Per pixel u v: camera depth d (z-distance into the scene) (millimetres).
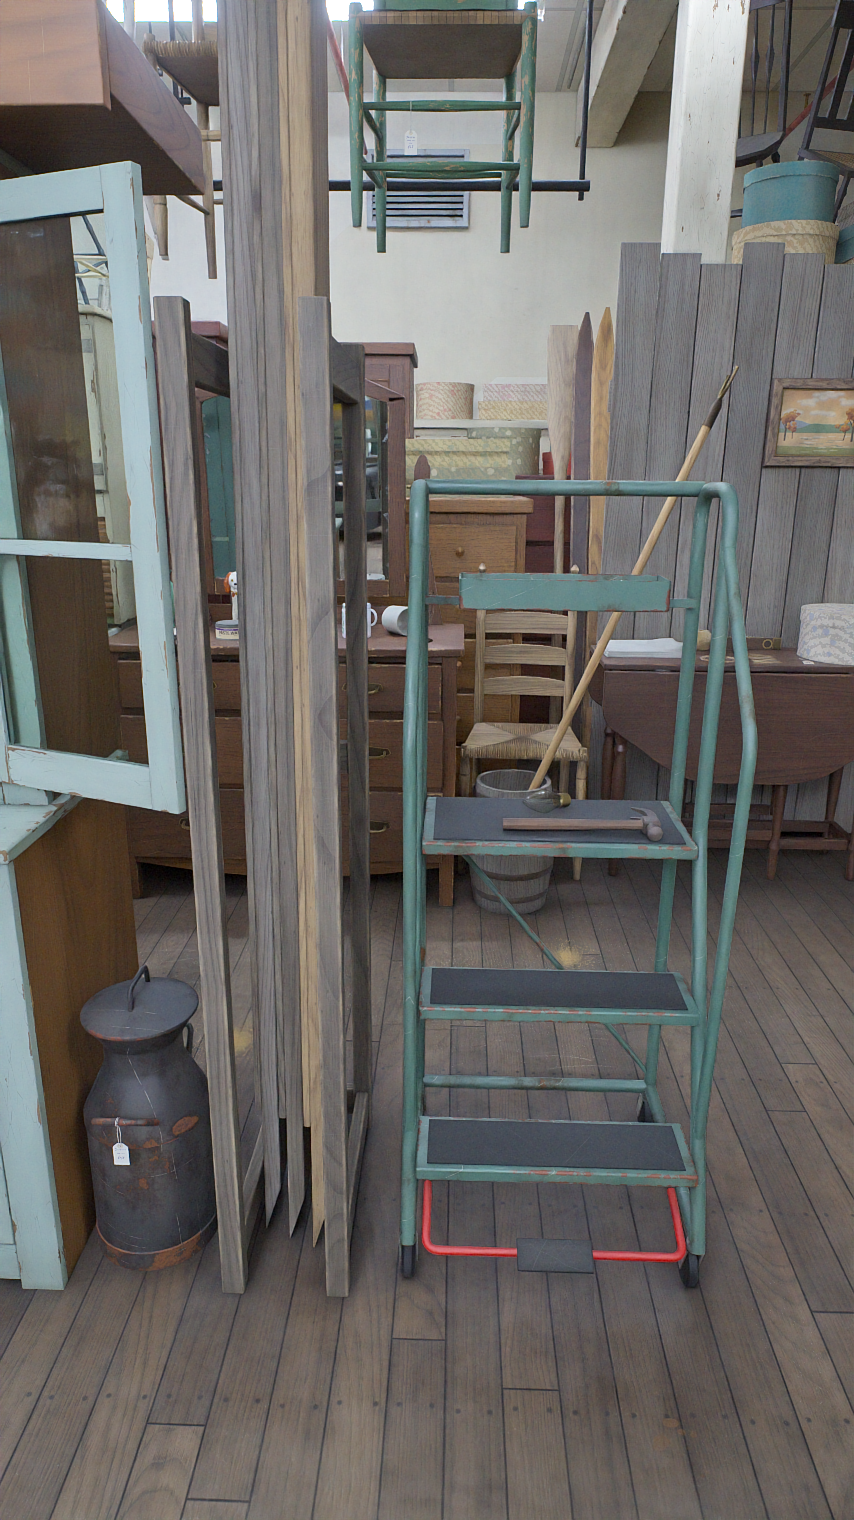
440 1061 2183
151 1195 1564
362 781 1733
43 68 1068
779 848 3137
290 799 1431
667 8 3836
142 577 1219
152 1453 1305
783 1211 1746
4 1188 1506
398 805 2859
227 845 2915
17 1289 1565
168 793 1299
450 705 2776
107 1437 1327
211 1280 1586
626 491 1566
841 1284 1589
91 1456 1301
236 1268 1544
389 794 2849
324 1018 1401
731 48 2811
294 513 1288
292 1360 1444
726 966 1411
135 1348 1461
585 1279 1594
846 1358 1456
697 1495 1258
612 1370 1433
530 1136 1561
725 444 3117
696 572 1600
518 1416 1361
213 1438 1326
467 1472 1284
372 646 2737
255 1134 1936
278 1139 1639
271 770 1419
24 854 1392
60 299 1483
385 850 2903
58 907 1516
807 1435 1338
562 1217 1727
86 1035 1642
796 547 3203
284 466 1289
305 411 1152
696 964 1539
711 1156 1886
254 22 1139
